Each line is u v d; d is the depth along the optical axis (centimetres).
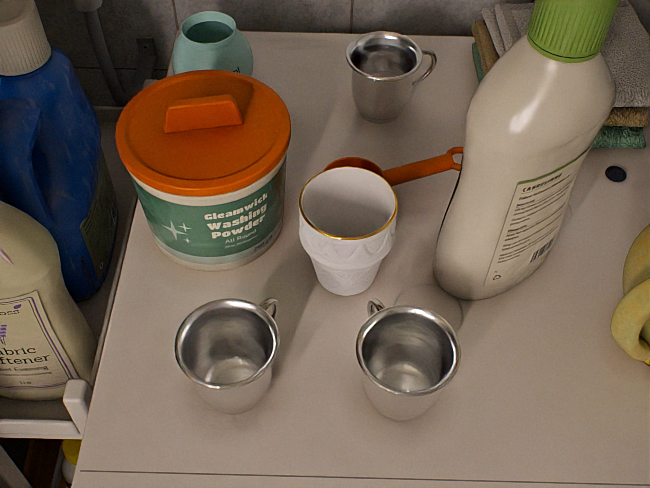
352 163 67.3
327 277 59.4
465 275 59.0
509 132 47.3
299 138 73.0
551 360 58.5
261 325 53.1
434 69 79.5
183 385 56.7
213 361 56.7
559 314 61.1
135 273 62.9
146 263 63.6
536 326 60.3
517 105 46.7
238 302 53.3
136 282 62.4
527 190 51.6
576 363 58.3
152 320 60.2
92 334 68.5
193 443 53.9
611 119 70.3
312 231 54.9
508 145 47.7
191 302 61.2
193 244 59.9
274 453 53.6
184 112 56.1
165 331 59.5
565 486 52.4
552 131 47.0
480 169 50.7
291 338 59.3
